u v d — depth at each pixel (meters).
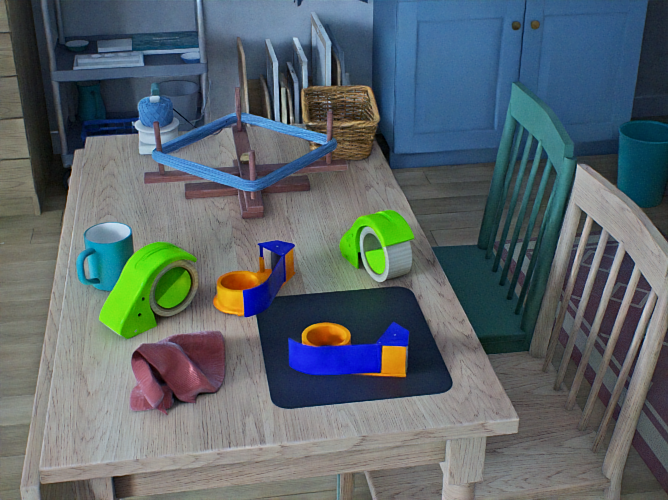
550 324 2.031
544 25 3.759
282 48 4.098
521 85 2.266
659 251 1.599
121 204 2.050
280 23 4.048
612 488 1.755
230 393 1.492
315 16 3.950
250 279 1.726
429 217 3.631
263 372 1.538
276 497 2.360
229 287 1.731
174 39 3.845
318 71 4.022
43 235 3.515
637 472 2.434
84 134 3.837
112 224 1.771
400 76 3.755
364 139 2.325
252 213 1.986
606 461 1.743
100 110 3.859
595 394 1.821
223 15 3.996
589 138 4.008
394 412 1.451
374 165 2.219
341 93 2.385
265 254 1.864
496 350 2.172
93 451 1.378
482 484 1.734
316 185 2.128
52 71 3.548
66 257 1.918
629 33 3.821
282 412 1.452
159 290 1.662
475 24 3.711
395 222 1.732
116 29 3.954
